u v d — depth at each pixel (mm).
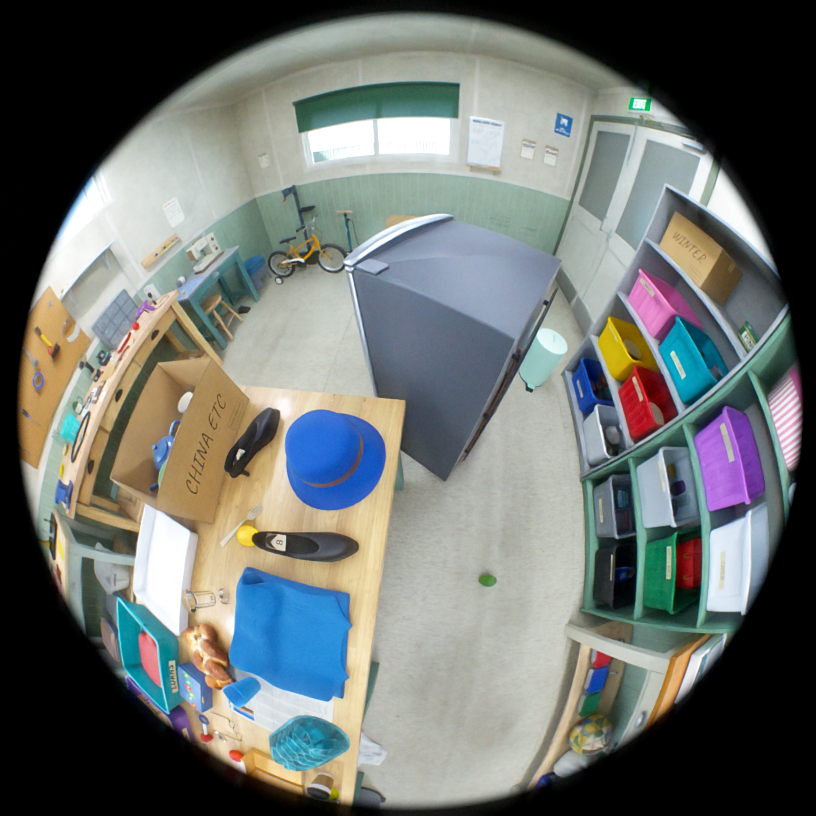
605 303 1658
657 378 985
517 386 1763
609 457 1163
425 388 758
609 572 883
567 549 1178
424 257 565
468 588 1119
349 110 1269
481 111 1204
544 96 816
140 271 1038
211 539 490
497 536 1259
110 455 994
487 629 986
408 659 910
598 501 1188
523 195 2004
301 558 446
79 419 635
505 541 1241
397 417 677
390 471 603
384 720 665
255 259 2461
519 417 1635
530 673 792
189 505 432
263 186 2021
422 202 2332
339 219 2584
